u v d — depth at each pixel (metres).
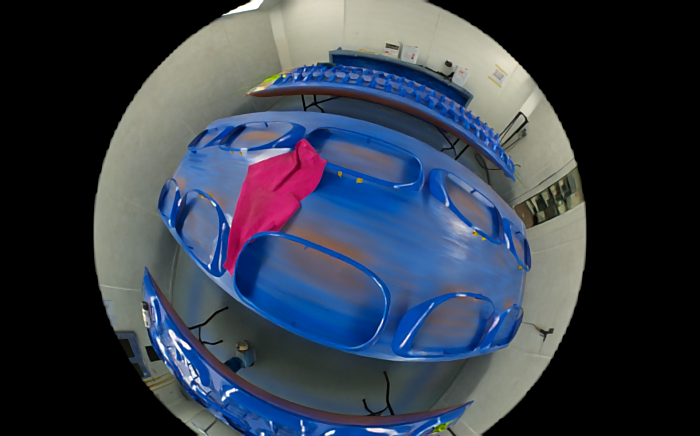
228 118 0.557
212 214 0.386
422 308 0.290
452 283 0.335
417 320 0.279
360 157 0.433
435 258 0.355
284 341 0.926
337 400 0.744
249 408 0.162
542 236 0.378
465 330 0.290
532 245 0.523
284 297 0.330
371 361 0.884
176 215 0.345
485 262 0.347
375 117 1.549
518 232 0.357
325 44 0.786
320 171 0.370
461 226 0.379
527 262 0.317
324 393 0.774
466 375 0.603
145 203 0.460
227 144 0.477
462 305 0.315
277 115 0.513
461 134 0.552
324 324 0.315
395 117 1.573
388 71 0.985
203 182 0.425
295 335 0.946
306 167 0.399
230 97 0.913
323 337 0.306
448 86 0.782
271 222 0.369
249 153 0.449
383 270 0.349
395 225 0.377
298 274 0.346
